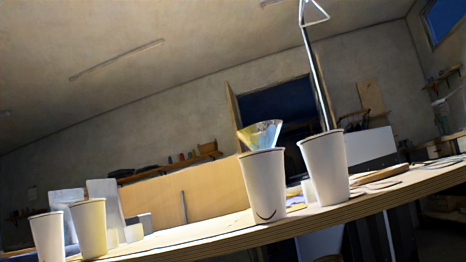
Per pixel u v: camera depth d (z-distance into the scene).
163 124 4.117
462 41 2.571
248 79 3.963
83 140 4.341
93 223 0.598
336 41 3.800
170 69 3.620
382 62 3.658
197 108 4.050
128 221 1.087
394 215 0.982
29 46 2.328
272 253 4.688
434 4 2.940
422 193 0.419
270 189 0.501
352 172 1.960
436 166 0.544
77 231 0.593
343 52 3.768
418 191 0.421
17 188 4.518
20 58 2.432
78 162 4.319
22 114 3.501
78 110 3.961
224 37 3.227
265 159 0.502
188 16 2.685
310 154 0.507
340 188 0.488
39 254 0.604
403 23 3.652
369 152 2.108
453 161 0.505
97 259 0.552
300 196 0.885
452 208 2.753
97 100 3.848
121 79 3.495
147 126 4.159
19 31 2.103
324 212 0.446
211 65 3.821
